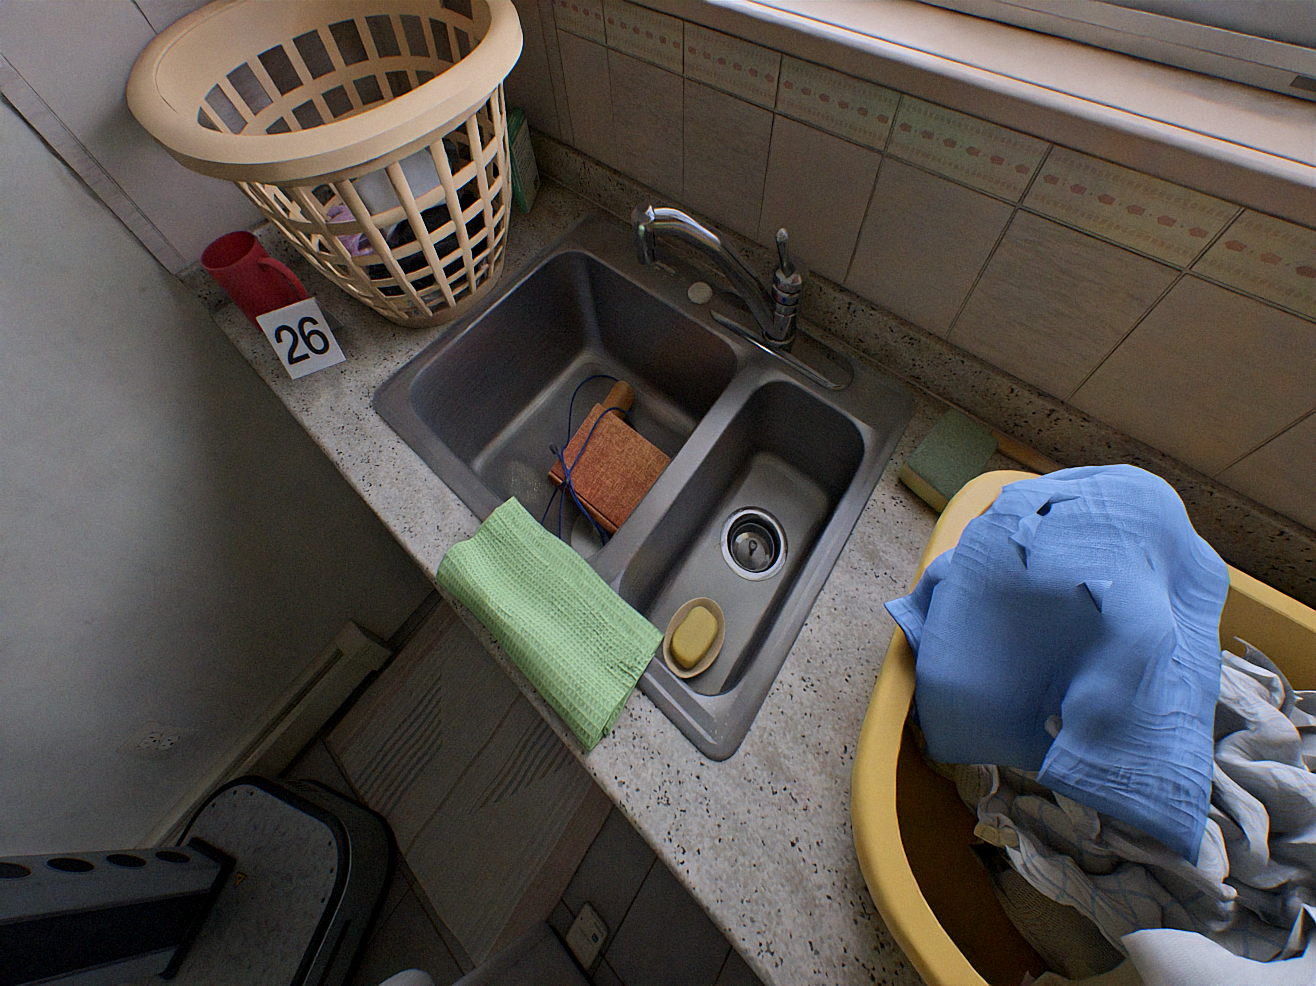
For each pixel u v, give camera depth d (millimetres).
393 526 560
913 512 542
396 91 828
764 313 611
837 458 660
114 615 835
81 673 833
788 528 704
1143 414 484
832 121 518
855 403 615
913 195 508
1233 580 314
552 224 826
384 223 534
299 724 1225
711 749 435
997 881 319
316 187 797
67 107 562
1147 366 459
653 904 1132
